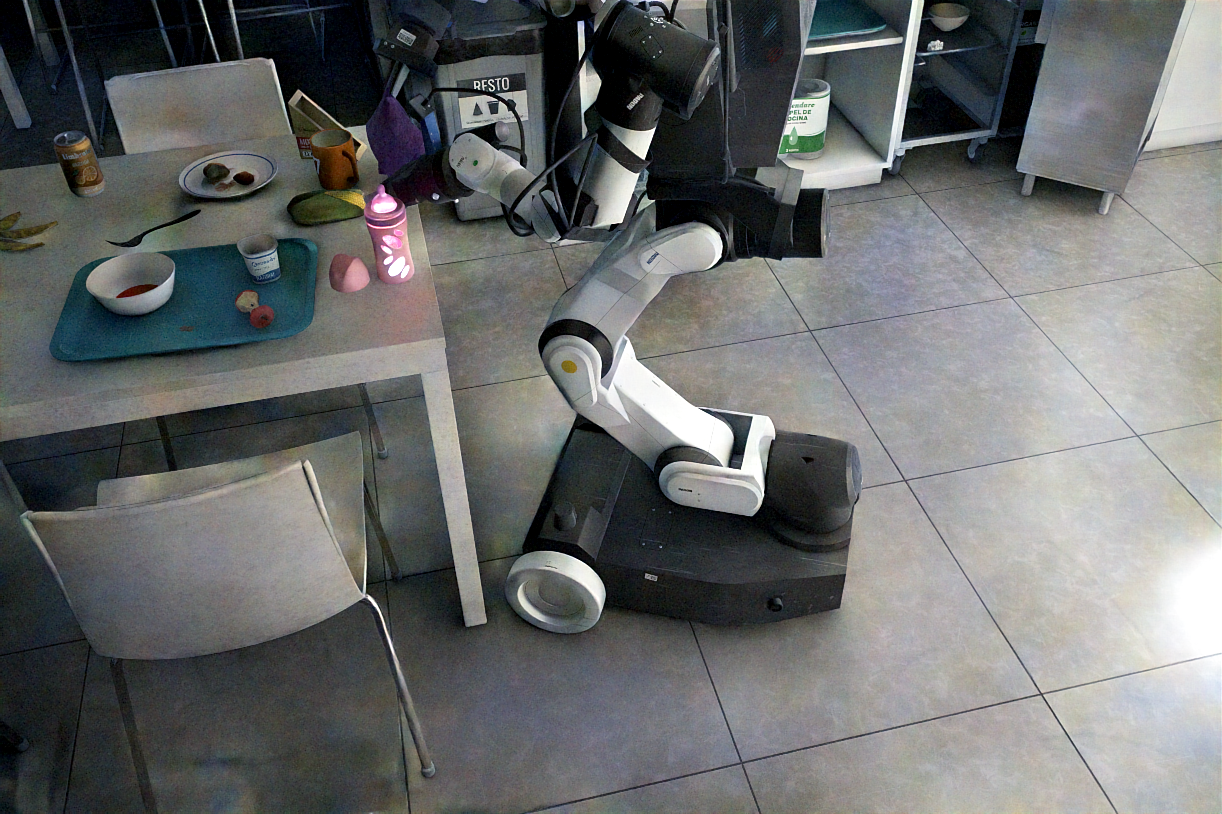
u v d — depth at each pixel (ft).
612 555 7.055
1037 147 10.958
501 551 7.847
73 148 6.747
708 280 10.390
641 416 6.883
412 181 6.095
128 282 6.081
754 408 8.967
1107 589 7.455
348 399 9.180
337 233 6.578
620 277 6.149
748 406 8.988
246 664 7.154
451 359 9.560
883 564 7.669
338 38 15.063
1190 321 9.716
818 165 11.359
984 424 8.751
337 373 5.764
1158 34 9.802
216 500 4.672
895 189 11.595
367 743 6.687
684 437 6.928
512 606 7.202
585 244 10.926
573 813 6.307
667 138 5.382
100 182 6.965
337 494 6.279
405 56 6.538
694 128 5.300
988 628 7.230
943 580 7.547
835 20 10.826
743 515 7.296
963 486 8.231
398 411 9.047
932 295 10.114
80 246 6.533
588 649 7.177
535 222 5.310
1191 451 8.459
